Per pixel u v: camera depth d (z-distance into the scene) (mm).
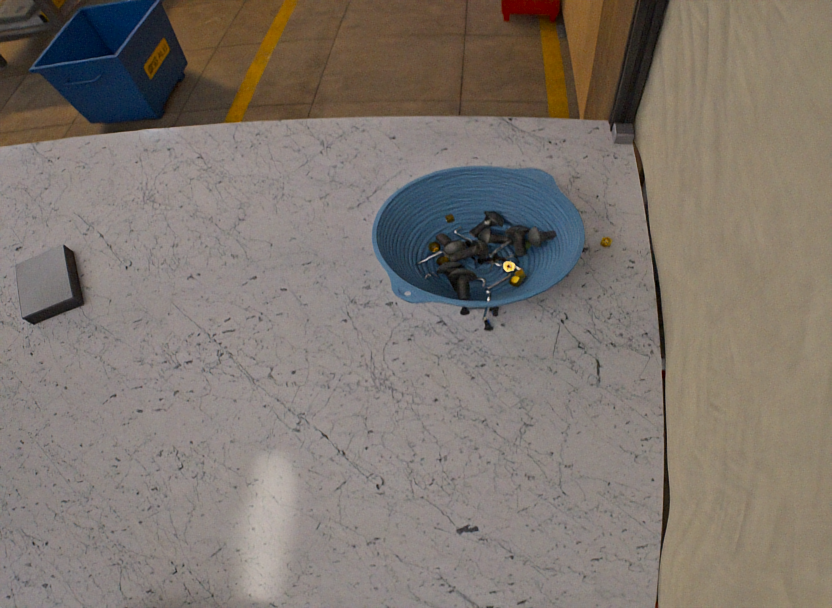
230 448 700
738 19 429
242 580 624
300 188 870
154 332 782
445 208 791
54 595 622
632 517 622
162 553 643
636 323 729
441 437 687
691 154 598
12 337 801
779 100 376
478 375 717
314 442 696
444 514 645
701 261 584
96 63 1743
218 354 759
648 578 586
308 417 711
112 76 1837
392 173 868
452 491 656
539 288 663
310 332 762
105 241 863
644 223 794
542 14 2193
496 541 625
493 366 721
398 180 861
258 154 911
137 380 752
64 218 896
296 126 933
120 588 624
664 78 677
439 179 757
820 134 325
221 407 725
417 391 715
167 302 802
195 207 874
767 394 411
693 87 578
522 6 2159
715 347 535
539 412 690
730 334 499
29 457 712
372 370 732
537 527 628
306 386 729
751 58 413
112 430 722
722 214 519
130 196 900
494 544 624
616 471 649
